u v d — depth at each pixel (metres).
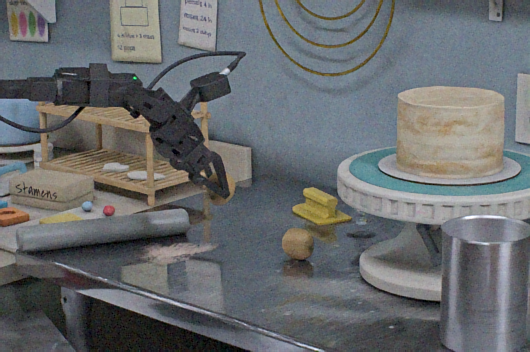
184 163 1.680
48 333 1.876
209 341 2.382
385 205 1.600
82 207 2.198
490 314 1.441
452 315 1.466
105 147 2.642
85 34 2.642
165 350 2.288
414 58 2.078
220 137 2.428
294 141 2.299
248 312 1.617
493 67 1.976
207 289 1.706
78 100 1.631
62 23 2.688
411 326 1.561
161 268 1.796
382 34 2.112
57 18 2.696
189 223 1.948
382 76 2.131
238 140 2.397
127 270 1.788
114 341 2.181
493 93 1.709
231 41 2.355
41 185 2.259
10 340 1.848
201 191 2.380
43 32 2.732
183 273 1.773
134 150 2.580
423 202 1.570
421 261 1.703
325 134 2.245
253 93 2.344
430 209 1.572
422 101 1.664
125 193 2.371
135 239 1.925
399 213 1.589
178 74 2.472
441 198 1.565
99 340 2.151
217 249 1.881
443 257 1.473
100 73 1.643
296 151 2.301
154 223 1.921
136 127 2.259
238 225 2.004
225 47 2.369
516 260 1.431
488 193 1.579
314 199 2.044
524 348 1.482
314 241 1.915
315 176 2.282
